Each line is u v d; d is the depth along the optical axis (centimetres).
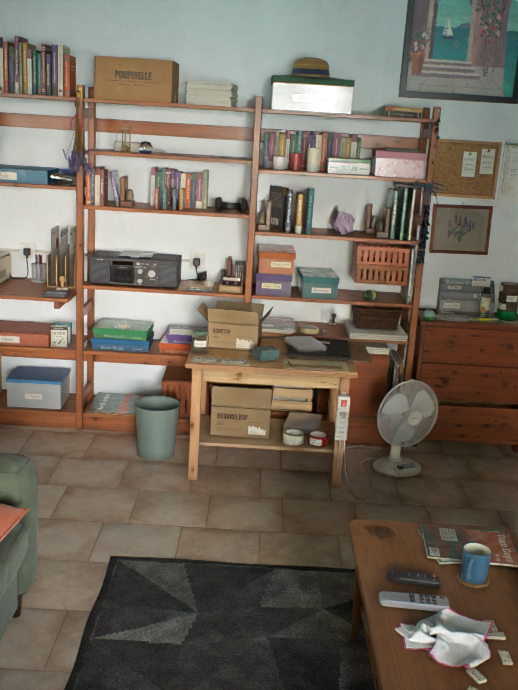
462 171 446.4
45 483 386.5
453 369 446.1
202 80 436.5
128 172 449.2
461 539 264.3
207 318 409.5
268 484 399.8
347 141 430.2
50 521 351.4
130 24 429.6
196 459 396.7
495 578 244.7
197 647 273.2
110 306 468.7
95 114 438.4
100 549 331.4
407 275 429.9
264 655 271.2
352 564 331.7
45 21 429.5
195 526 354.7
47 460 411.7
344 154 431.6
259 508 374.6
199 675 259.5
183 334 444.3
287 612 295.7
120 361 475.7
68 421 452.5
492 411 442.6
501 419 443.8
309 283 432.1
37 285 444.0
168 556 329.3
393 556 253.7
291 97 407.5
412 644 210.7
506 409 442.4
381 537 265.0
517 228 455.3
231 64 434.3
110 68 406.0
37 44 432.5
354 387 446.4
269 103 439.2
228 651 272.1
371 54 432.4
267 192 451.4
